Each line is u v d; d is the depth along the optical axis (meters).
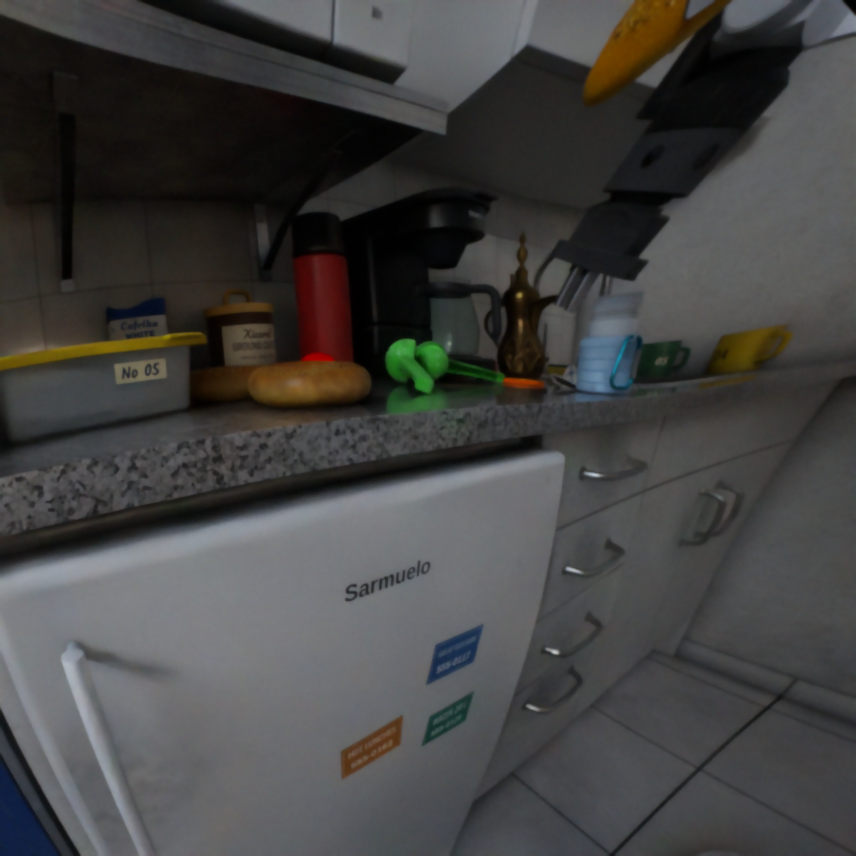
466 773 0.551
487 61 0.579
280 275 0.810
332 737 0.375
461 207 0.568
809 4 0.346
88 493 0.226
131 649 0.266
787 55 0.368
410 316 0.796
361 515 0.302
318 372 0.318
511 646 0.467
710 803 0.771
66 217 0.544
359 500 0.302
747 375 0.716
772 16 0.349
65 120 0.392
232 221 0.735
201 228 0.720
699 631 1.107
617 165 0.867
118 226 0.665
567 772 0.875
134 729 0.287
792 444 0.892
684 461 0.665
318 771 0.386
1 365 0.276
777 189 0.868
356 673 0.356
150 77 0.357
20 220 0.599
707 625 1.088
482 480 0.347
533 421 0.354
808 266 0.851
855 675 0.914
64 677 0.254
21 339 0.674
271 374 0.332
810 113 0.834
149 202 0.667
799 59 0.790
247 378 0.415
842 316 0.831
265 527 0.277
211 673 0.296
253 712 0.324
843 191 0.816
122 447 0.242
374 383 0.588
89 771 0.284
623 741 0.919
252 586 0.285
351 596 0.323
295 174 0.596
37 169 0.491
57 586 0.235
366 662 0.357
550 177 0.882
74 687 0.211
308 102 0.409
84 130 0.423
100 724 0.223
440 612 0.377
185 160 0.528
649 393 0.490
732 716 0.951
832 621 0.916
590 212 0.472
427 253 0.654
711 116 0.386
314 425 0.265
